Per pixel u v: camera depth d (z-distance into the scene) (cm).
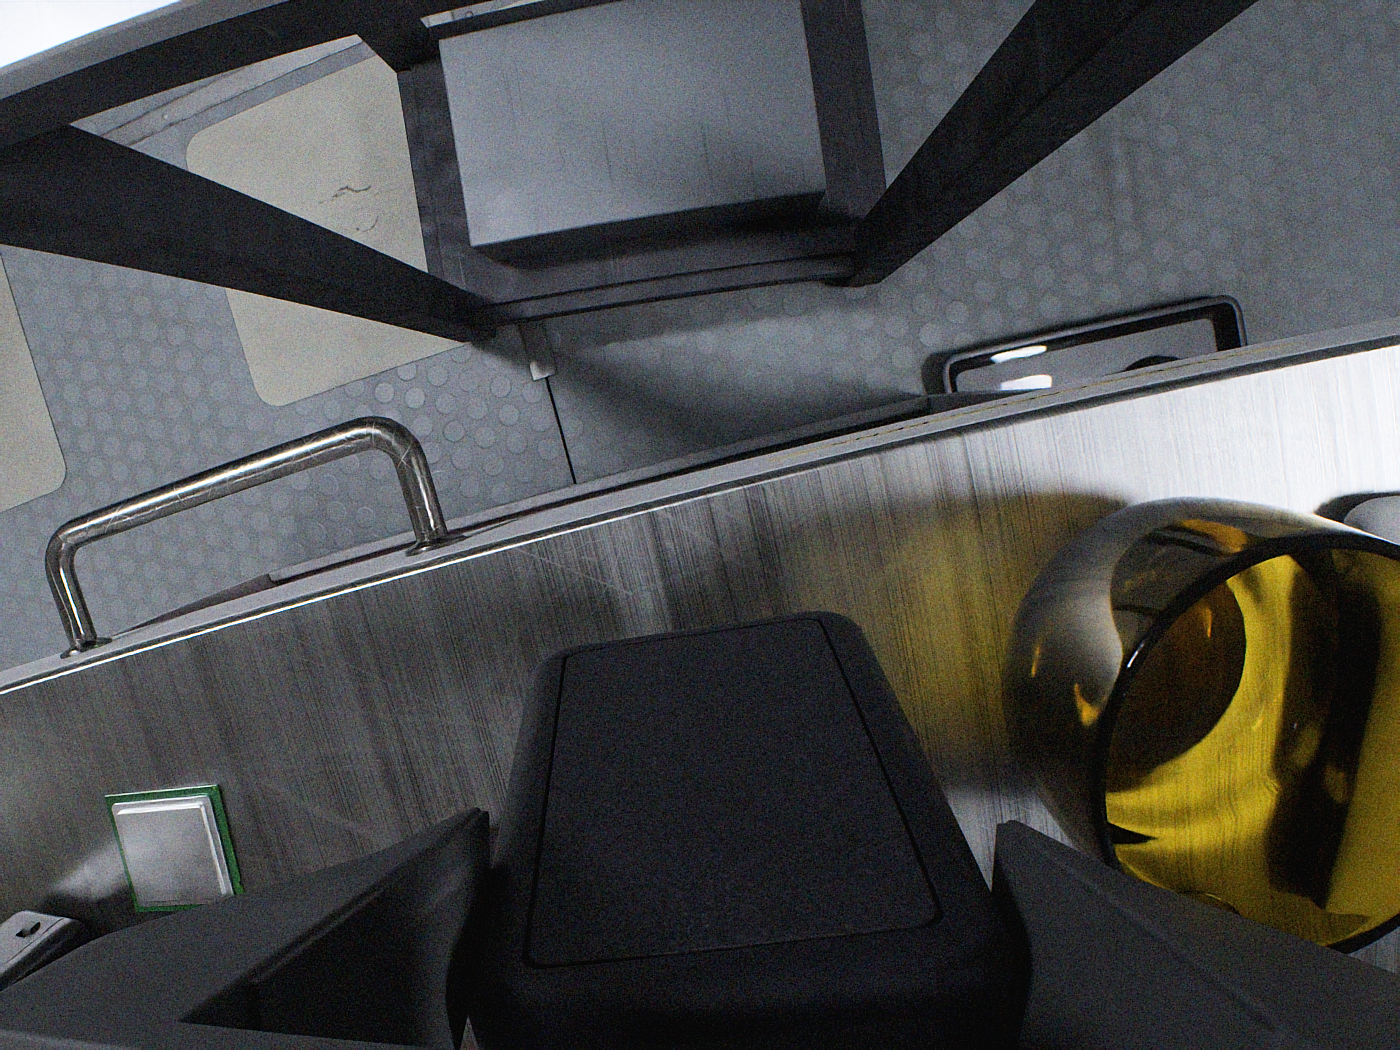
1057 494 22.4
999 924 11.2
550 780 16.5
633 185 83.2
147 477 129.1
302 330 118.5
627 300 96.6
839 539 24.0
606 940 12.5
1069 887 10.3
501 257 95.3
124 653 29.7
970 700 24.4
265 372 121.2
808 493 23.9
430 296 86.1
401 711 28.1
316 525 125.8
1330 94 83.3
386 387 118.6
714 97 79.3
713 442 111.8
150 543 131.9
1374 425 19.9
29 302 125.5
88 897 32.7
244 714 29.3
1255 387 20.4
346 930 10.0
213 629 28.8
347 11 23.5
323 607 27.8
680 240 92.6
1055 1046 10.5
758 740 15.7
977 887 11.7
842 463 23.5
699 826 14.1
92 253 43.1
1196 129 88.6
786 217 89.6
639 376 111.5
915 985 10.8
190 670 29.3
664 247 93.2
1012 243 97.4
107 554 133.8
